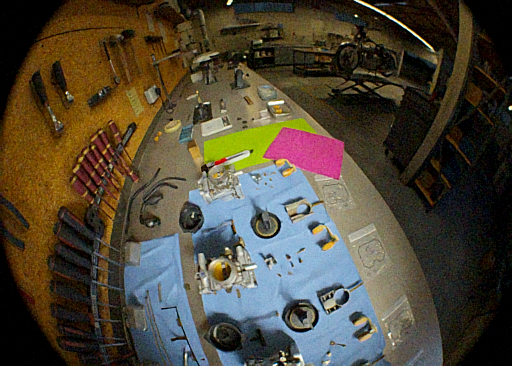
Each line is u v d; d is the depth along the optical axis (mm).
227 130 657
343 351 160
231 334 214
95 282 160
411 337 114
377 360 109
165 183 483
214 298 270
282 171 481
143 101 644
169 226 390
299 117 680
